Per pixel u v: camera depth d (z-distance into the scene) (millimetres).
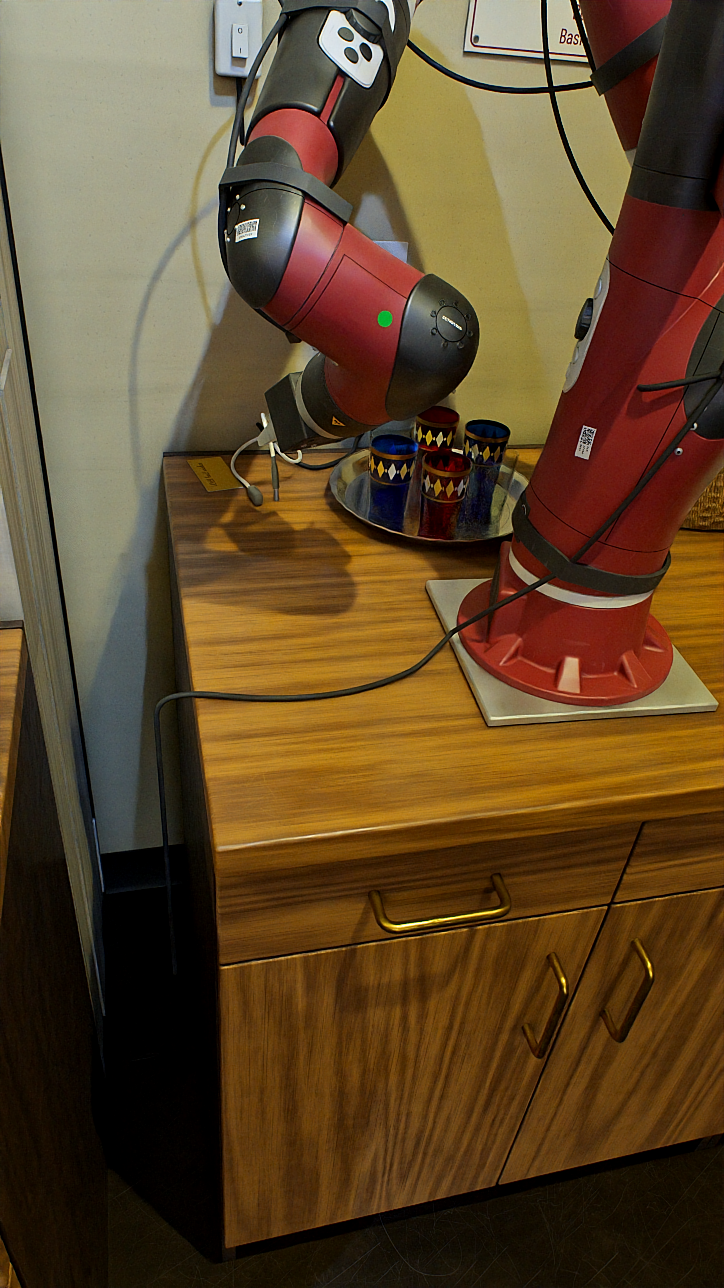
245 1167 994
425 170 1039
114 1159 1289
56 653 1120
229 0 882
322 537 1004
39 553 1016
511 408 1254
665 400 643
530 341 1199
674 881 839
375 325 621
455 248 1101
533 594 782
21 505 895
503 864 758
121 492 1193
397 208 1057
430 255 1099
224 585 907
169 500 1046
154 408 1134
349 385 691
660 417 648
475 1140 1098
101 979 1437
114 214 991
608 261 656
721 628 921
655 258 621
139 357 1091
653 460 663
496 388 1230
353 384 684
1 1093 569
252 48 910
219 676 788
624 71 717
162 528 1240
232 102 953
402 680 806
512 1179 1207
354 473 1129
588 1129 1162
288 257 589
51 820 931
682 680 824
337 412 736
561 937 853
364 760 718
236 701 763
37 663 952
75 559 1237
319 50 636
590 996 940
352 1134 1007
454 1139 1081
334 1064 899
